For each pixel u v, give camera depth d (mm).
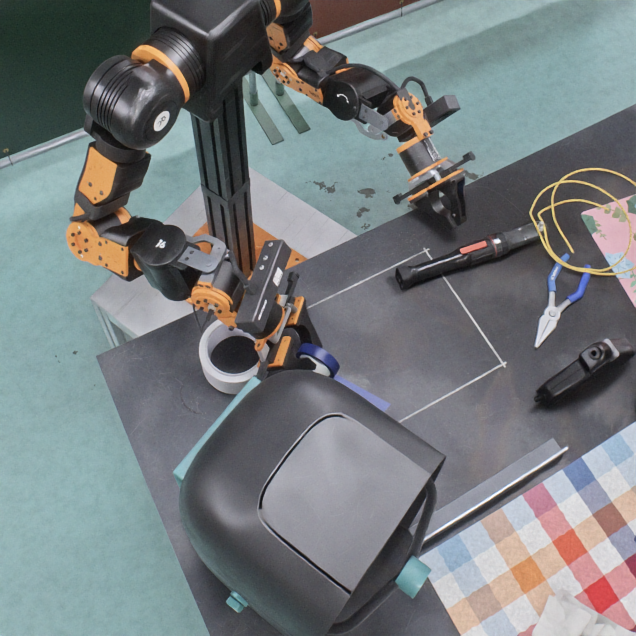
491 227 1357
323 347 1222
